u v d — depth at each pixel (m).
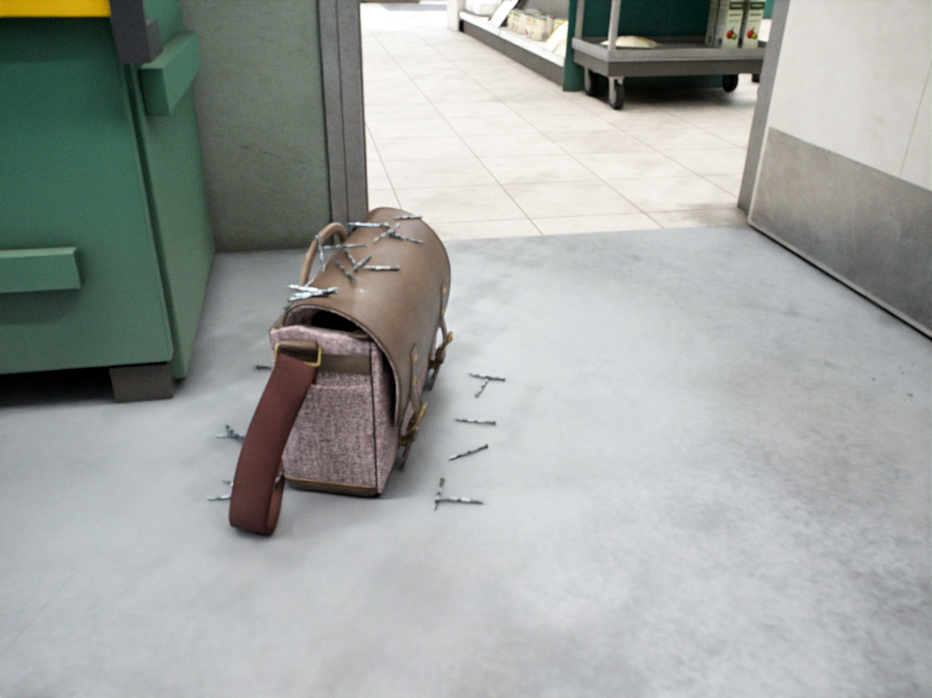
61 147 0.955
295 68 1.543
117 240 1.019
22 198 0.974
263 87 1.548
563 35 3.611
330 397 0.882
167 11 1.256
